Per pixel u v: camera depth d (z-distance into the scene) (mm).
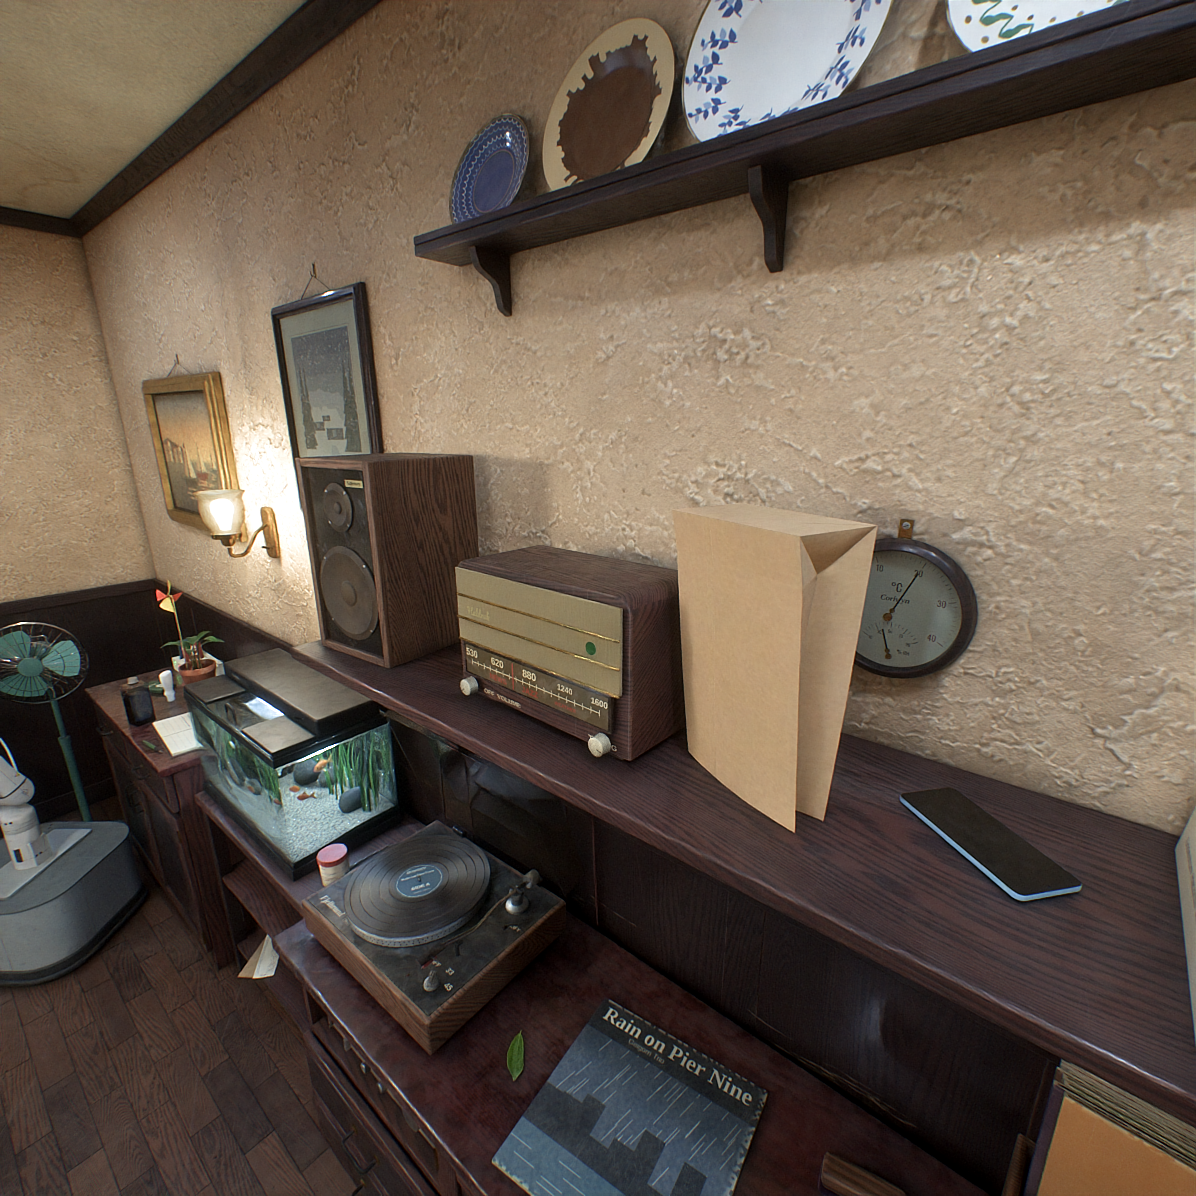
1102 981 485
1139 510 620
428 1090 1000
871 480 778
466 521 1199
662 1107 966
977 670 748
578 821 1303
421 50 1110
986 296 661
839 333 764
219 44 1375
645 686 775
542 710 885
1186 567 607
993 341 666
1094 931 532
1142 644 642
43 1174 1514
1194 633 614
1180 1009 461
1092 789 699
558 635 811
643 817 688
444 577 1176
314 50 1297
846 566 600
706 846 641
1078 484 646
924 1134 932
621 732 783
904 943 521
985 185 641
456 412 1273
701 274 863
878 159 697
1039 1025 454
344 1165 1378
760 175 710
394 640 1102
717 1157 900
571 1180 874
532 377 1114
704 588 700
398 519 1067
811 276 770
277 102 1441
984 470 698
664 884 1176
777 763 652
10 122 1725
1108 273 596
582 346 1025
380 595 1066
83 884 2099
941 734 792
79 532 2774
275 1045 1826
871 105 603
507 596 867
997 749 754
